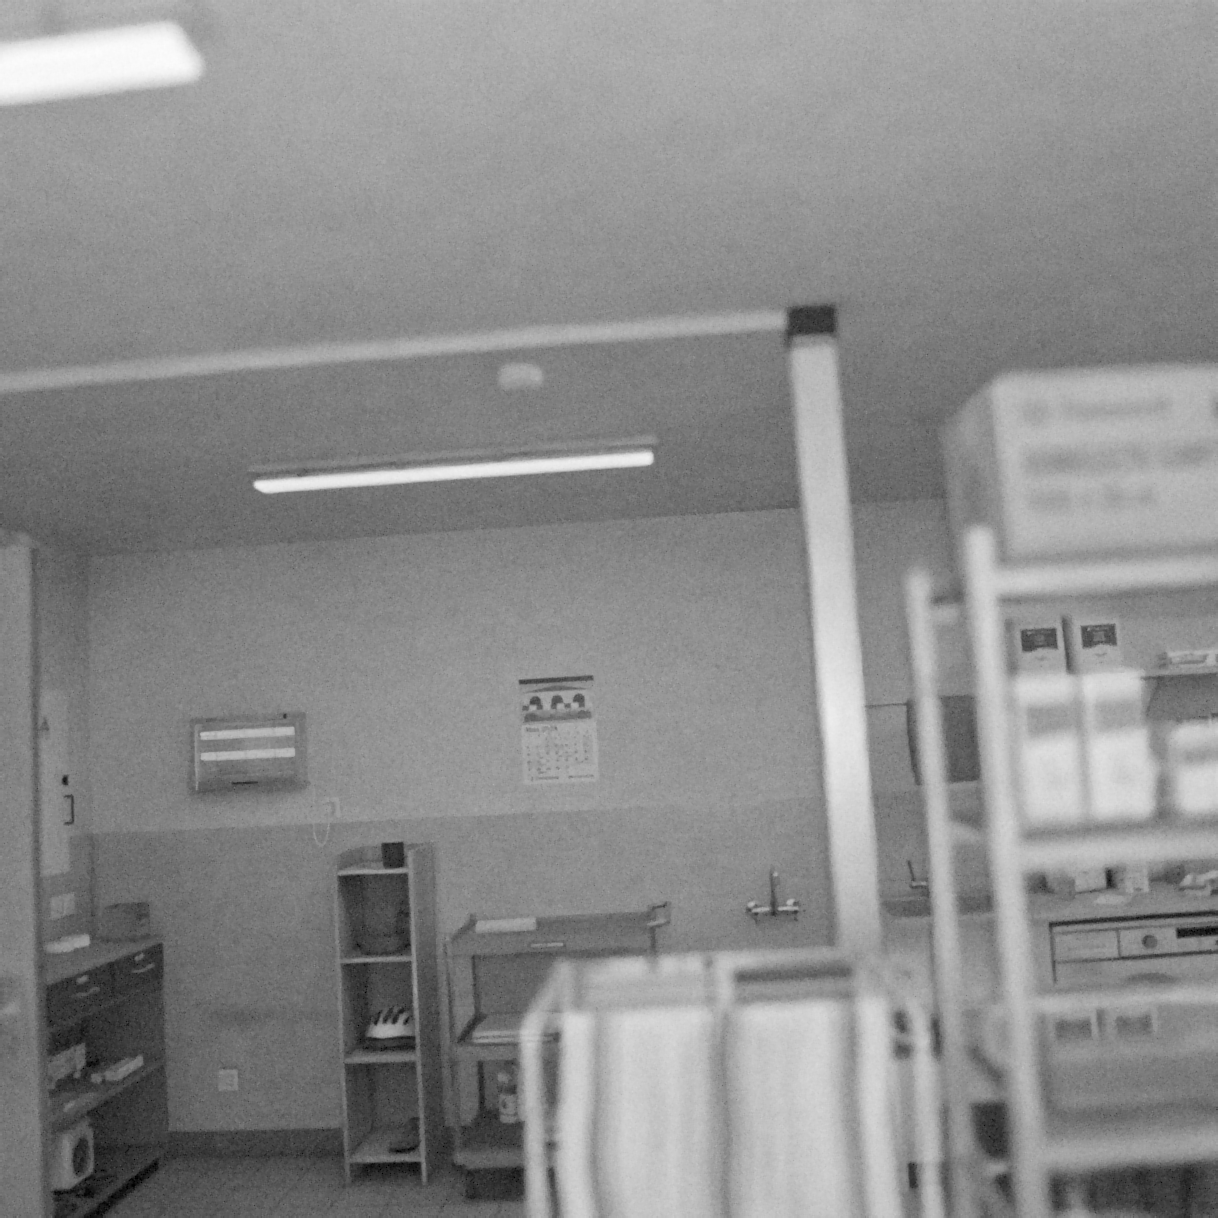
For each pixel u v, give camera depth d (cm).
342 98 162.1
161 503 403.2
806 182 195.6
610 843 467.6
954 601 194.5
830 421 249.5
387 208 196.4
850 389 316.6
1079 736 164.2
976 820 176.8
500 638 479.4
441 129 172.2
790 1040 160.1
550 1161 398.8
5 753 253.0
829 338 251.5
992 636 155.2
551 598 479.9
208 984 471.5
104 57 135.9
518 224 205.6
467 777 474.1
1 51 135.1
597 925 443.0
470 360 276.0
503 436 344.4
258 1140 462.6
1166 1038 176.1
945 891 191.8
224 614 487.9
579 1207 158.8
